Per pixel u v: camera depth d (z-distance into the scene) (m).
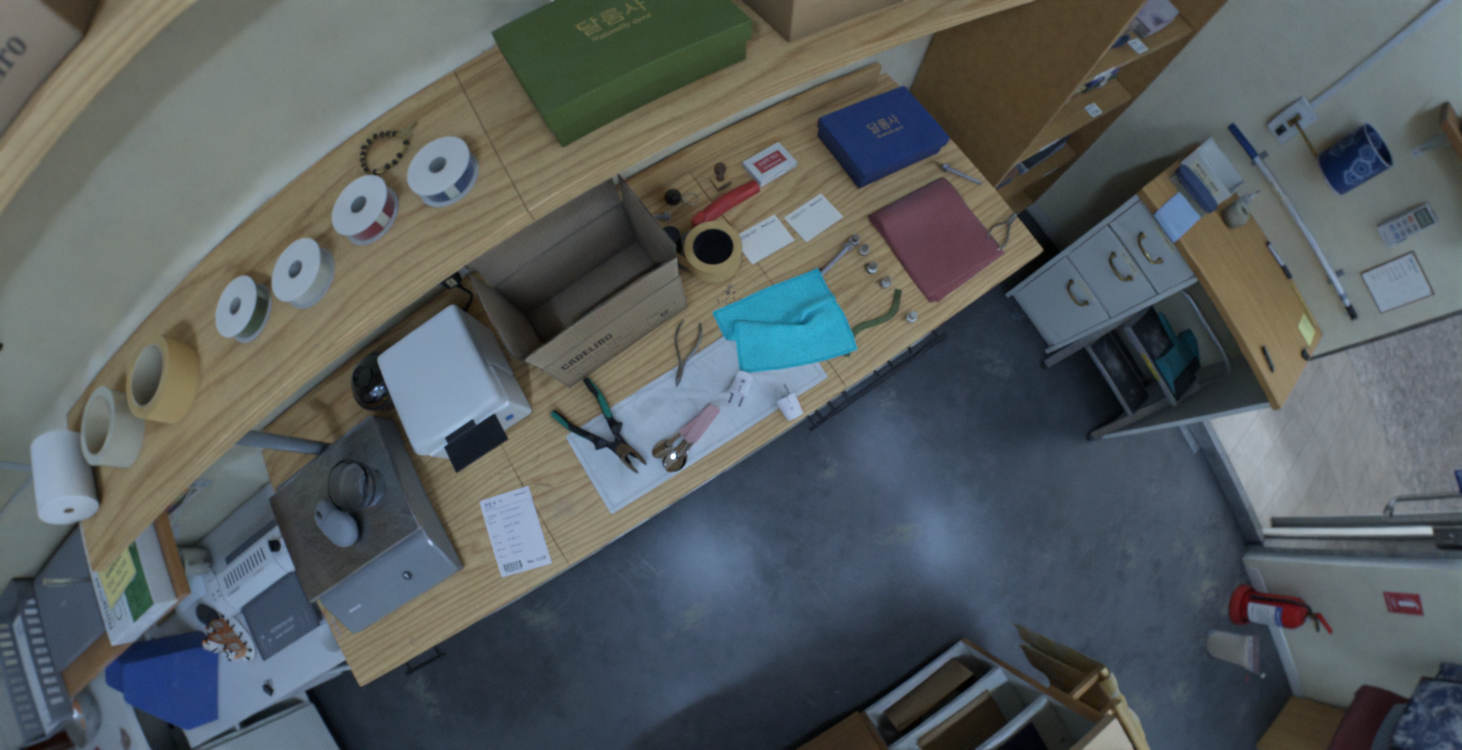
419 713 1.507
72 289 0.325
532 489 0.879
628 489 0.885
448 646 1.579
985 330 1.902
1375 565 1.021
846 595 1.672
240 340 0.438
